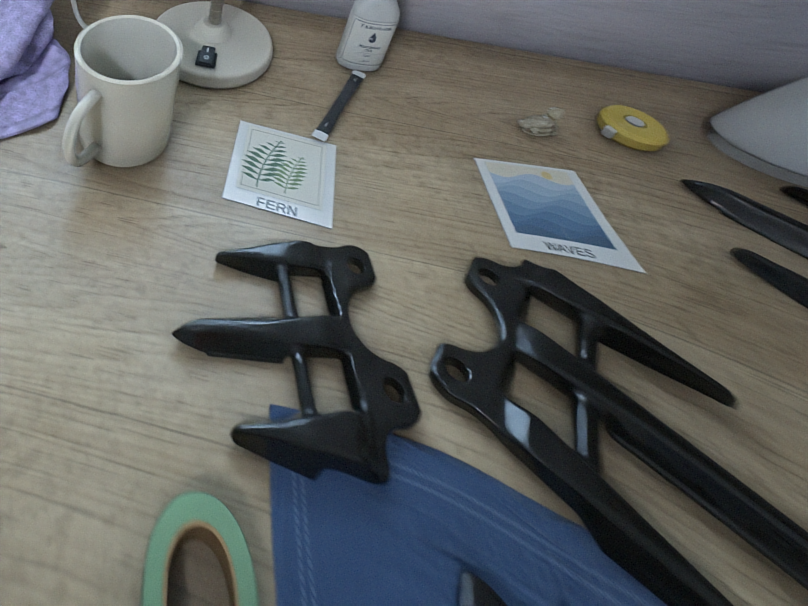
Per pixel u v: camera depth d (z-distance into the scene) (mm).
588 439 342
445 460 333
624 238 460
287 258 402
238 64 559
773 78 618
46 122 499
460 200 473
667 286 435
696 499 344
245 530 303
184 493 297
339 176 483
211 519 291
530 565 315
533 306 407
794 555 336
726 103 603
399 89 576
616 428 354
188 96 543
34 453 317
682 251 459
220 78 547
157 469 315
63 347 359
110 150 457
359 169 490
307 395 336
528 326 382
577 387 359
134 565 292
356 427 324
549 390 369
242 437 318
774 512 338
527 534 321
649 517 340
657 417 372
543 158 517
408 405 340
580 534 327
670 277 441
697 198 502
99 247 414
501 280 408
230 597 286
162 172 471
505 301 396
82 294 386
